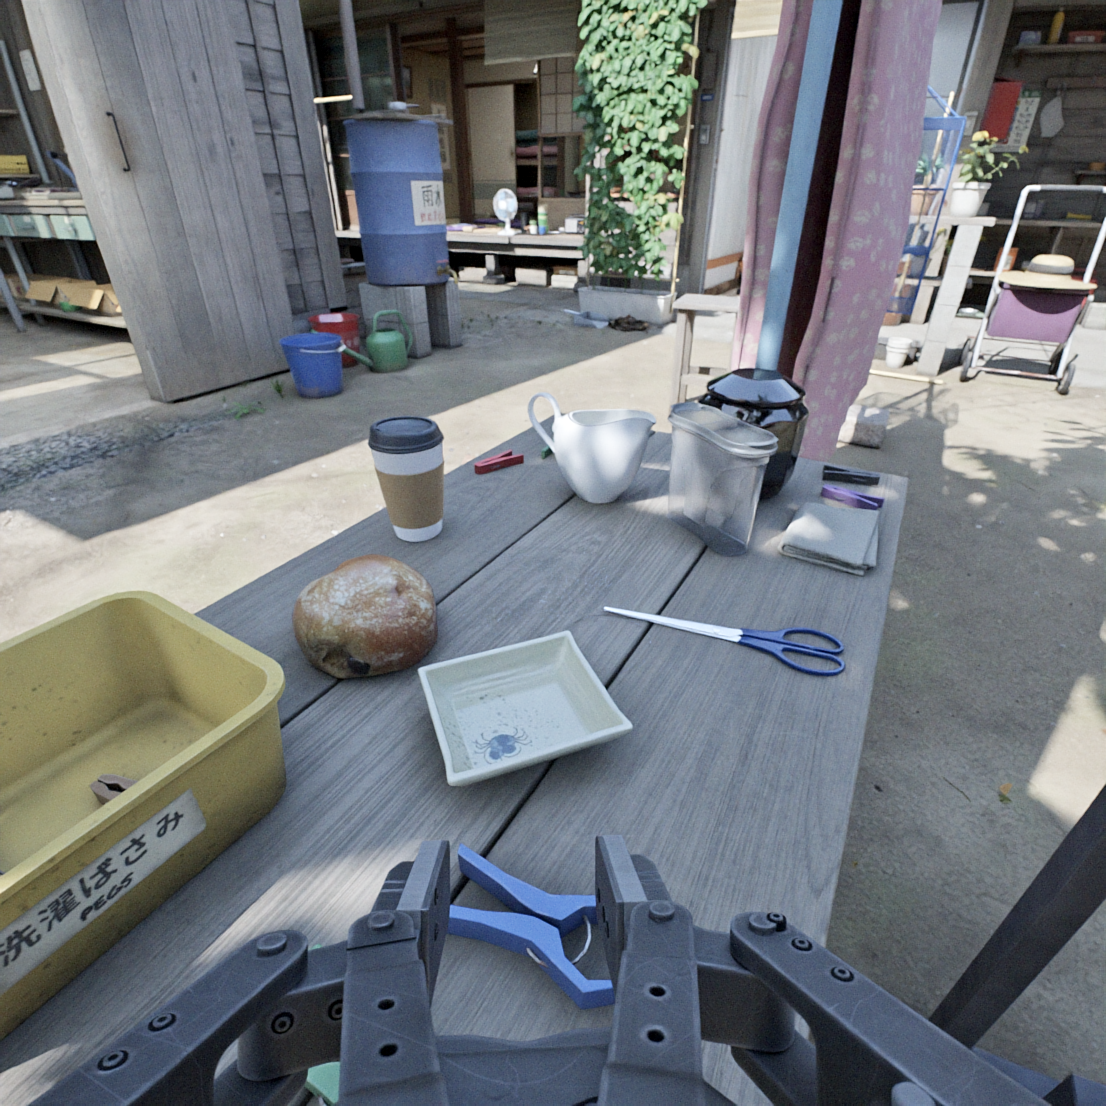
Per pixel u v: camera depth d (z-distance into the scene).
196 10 2.373
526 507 0.631
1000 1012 0.449
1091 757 1.036
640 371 3.241
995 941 0.439
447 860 0.154
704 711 0.386
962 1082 0.077
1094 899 0.368
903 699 1.158
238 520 1.771
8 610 1.382
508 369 3.261
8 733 0.318
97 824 0.224
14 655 0.315
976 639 1.314
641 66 3.700
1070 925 0.385
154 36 2.275
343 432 2.412
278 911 0.275
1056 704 1.145
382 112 2.920
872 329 1.024
